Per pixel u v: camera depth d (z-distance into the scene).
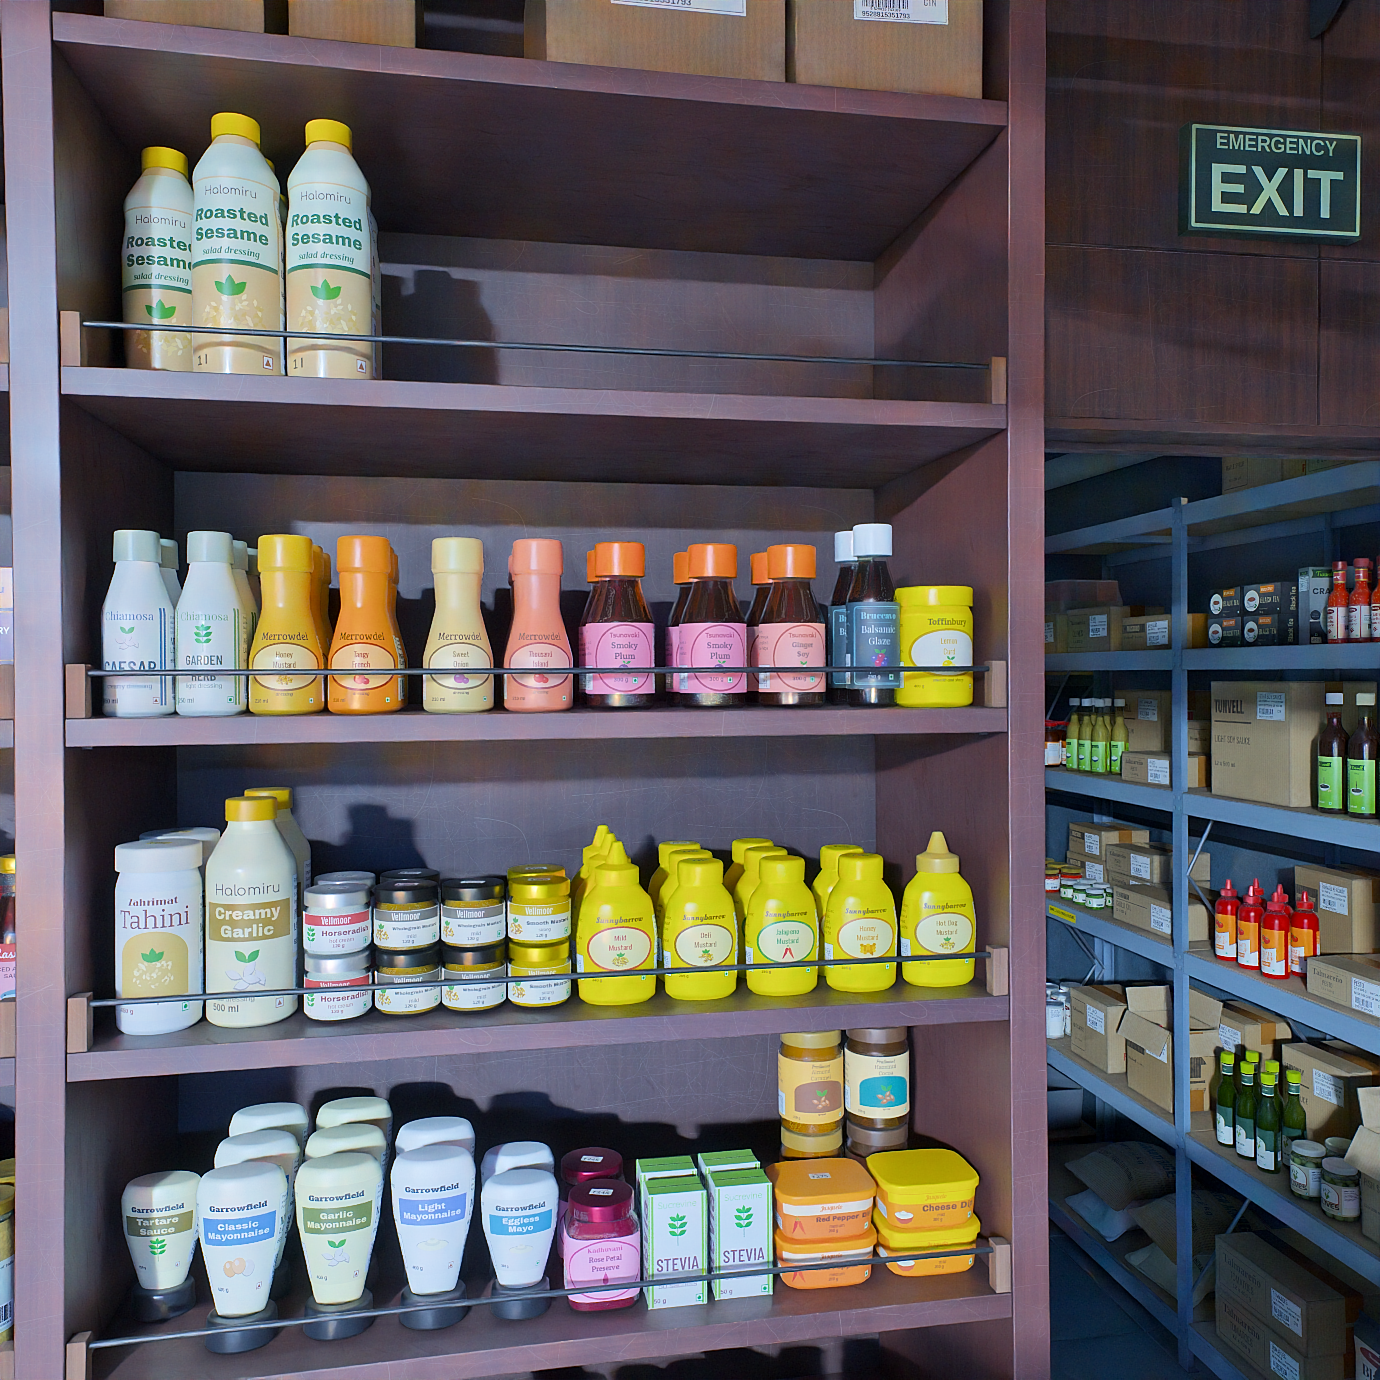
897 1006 1.192
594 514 1.535
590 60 1.157
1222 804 2.976
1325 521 3.234
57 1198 1.049
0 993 1.132
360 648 1.131
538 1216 1.174
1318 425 1.742
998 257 1.229
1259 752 2.917
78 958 1.083
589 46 1.157
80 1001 1.054
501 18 1.509
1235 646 2.999
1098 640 3.648
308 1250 1.147
